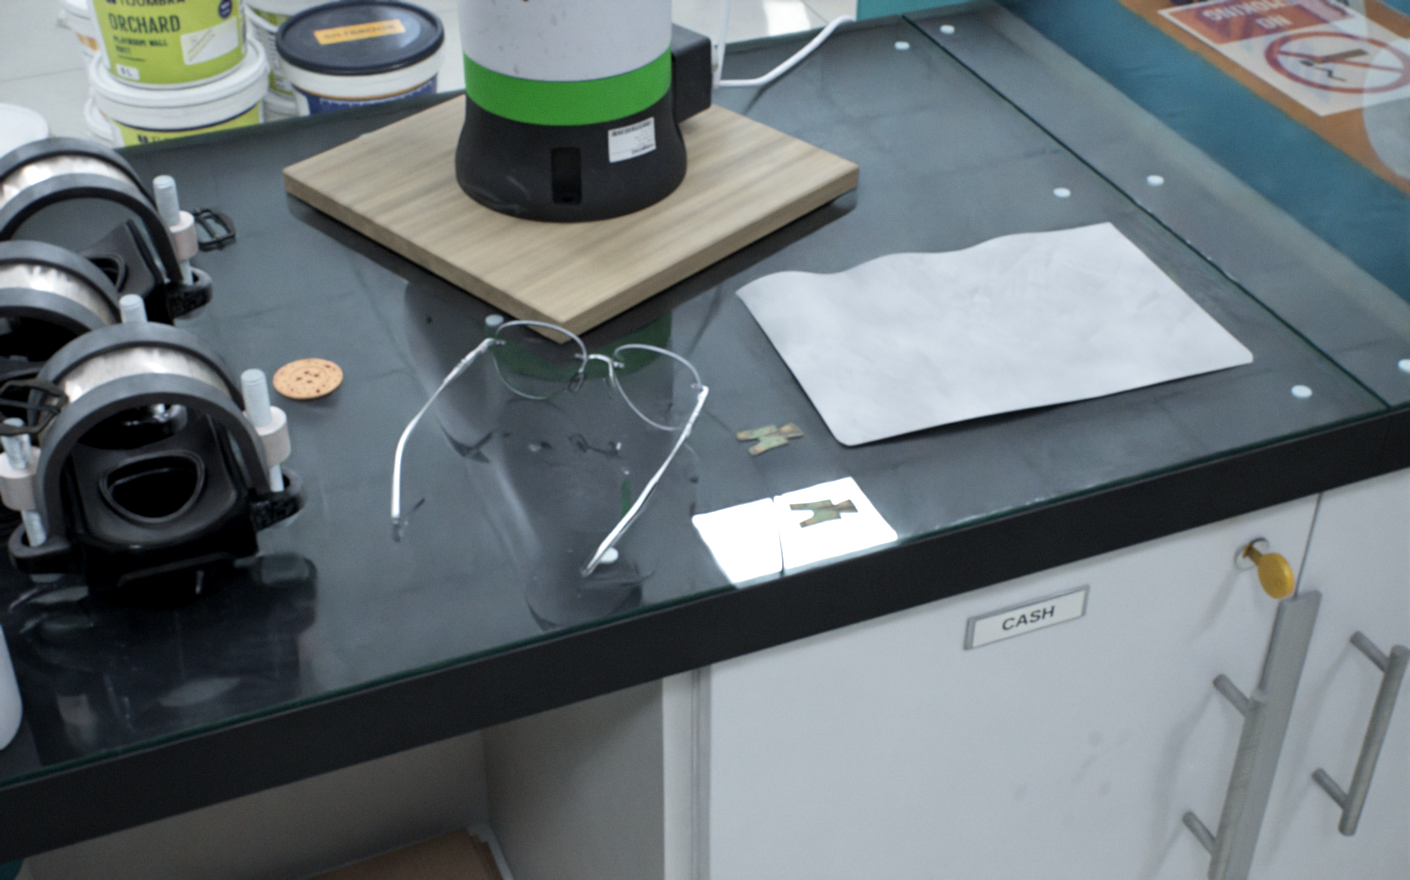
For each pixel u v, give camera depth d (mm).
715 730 1045
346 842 1613
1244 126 1394
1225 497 1070
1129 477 1047
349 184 1260
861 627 1045
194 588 942
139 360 894
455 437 1076
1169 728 1215
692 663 976
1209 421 1091
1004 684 1123
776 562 987
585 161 1203
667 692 1043
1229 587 1156
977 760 1154
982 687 1116
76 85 3767
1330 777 1306
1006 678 1120
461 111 1348
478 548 996
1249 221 1280
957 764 1149
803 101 1426
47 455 872
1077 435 1079
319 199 1259
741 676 1029
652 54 1192
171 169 1335
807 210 1263
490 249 1192
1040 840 1229
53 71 3819
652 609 957
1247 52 1497
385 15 2722
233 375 1126
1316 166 1344
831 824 1133
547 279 1163
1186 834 1294
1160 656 1168
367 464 1055
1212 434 1081
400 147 1303
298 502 961
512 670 929
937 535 996
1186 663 1182
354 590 968
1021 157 1354
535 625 947
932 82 1453
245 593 966
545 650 930
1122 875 1291
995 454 1064
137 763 869
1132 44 1511
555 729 1323
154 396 872
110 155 1079
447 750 1598
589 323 1144
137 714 895
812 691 1059
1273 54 1494
